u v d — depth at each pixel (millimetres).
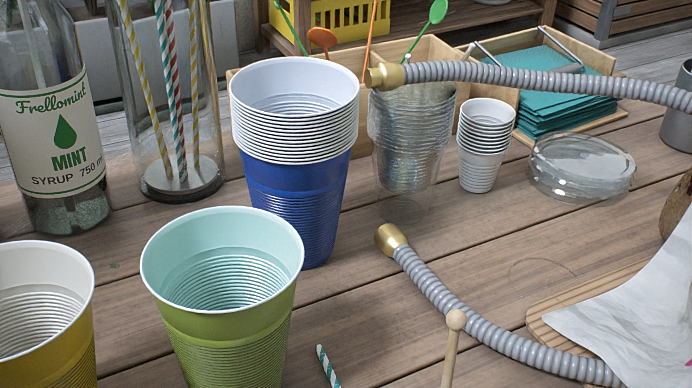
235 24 2359
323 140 495
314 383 485
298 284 566
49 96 532
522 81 584
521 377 494
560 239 622
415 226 633
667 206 593
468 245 613
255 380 432
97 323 527
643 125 795
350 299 554
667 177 711
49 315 443
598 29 2778
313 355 506
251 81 541
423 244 612
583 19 2839
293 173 505
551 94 766
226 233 460
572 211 662
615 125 793
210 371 418
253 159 510
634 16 2814
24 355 353
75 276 420
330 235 570
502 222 641
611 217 651
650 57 2764
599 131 781
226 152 728
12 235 611
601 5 2735
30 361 358
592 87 580
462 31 2946
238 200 659
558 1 2941
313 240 559
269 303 391
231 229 458
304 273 577
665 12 2879
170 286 446
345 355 506
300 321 533
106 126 2232
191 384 443
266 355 422
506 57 843
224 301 485
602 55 810
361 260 593
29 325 444
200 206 650
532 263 595
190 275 460
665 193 685
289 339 518
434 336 524
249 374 425
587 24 2827
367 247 607
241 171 700
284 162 496
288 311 420
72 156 567
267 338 413
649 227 640
